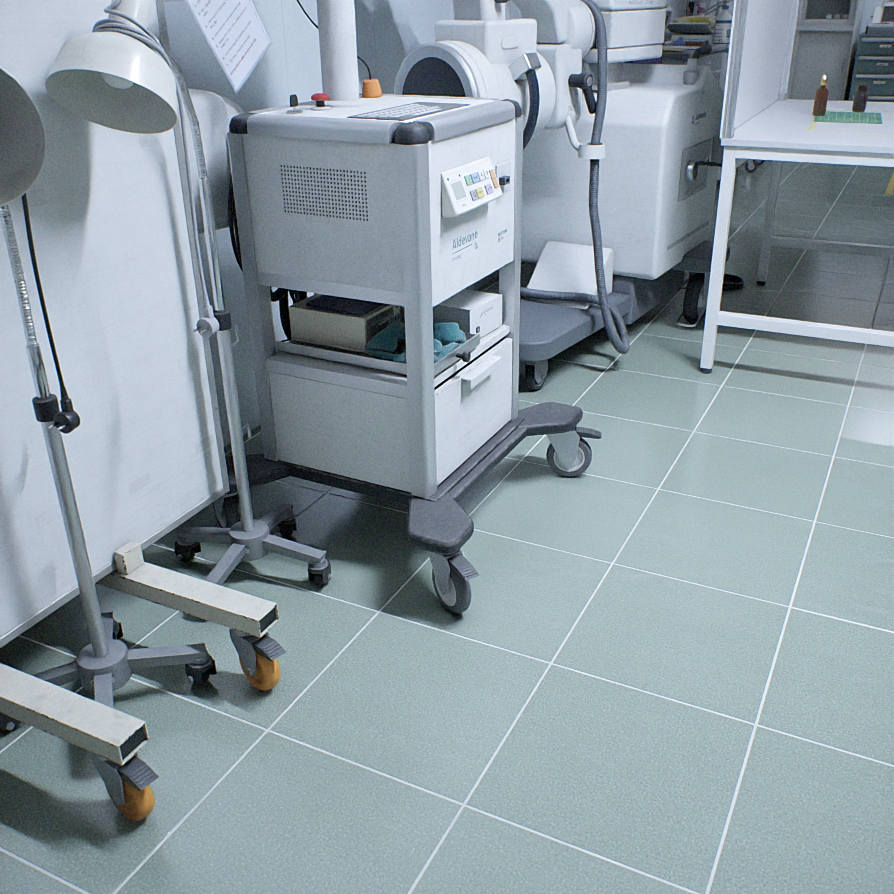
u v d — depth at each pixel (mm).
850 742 1659
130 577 1840
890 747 1646
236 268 2670
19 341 1550
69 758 1650
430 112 1895
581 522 2354
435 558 1988
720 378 3203
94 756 1480
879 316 3775
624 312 3389
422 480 2056
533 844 1470
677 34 5906
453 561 1944
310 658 1888
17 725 1715
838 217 5384
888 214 5436
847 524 2327
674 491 2491
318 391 2101
